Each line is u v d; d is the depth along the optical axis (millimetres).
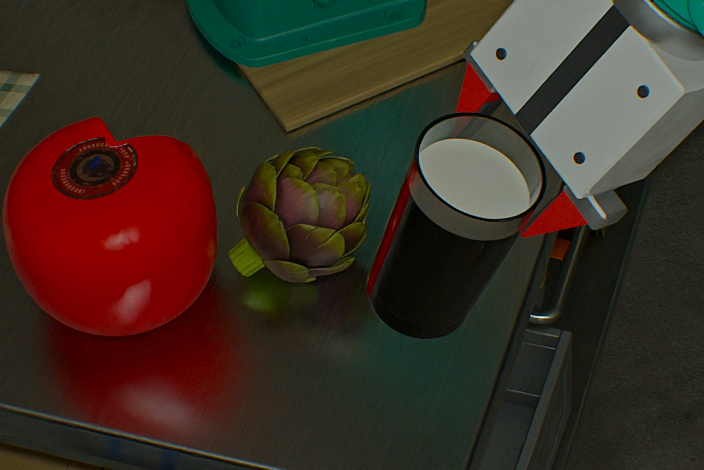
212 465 1136
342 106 1341
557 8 804
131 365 1189
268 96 1350
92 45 1427
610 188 837
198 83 1381
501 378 1160
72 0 1470
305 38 1383
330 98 1342
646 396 2233
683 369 2257
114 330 1172
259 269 1238
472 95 878
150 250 1127
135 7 1455
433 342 1178
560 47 807
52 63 1416
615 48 786
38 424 1173
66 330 1216
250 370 1176
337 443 1127
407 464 1111
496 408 1162
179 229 1137
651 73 776
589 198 838
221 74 1386
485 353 1167
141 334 1207
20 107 1382
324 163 1181
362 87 1347
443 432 1125
